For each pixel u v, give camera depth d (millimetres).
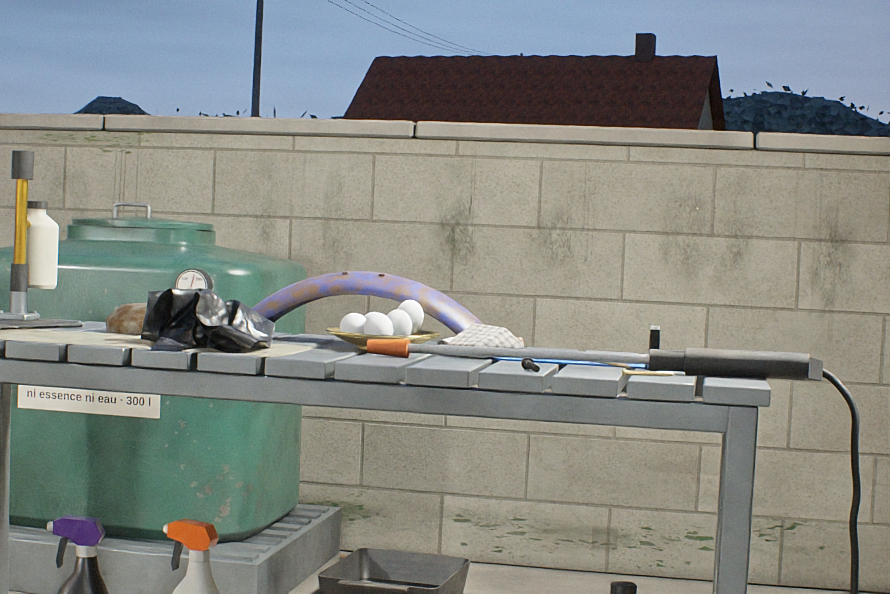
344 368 1938
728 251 4017
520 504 4161
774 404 4009
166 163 4327
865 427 3963
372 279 2285
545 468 4142
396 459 4227
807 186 3967
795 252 3981
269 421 3725
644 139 4037
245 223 4286
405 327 2178
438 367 1930
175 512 3585
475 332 2132
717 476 4048
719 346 4033
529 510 4156
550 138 4088
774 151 3982
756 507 4030
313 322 4258
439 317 2253
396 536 4236
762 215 3995
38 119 4391
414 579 3840
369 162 4205
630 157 4059
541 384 1888
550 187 4106
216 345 2019
